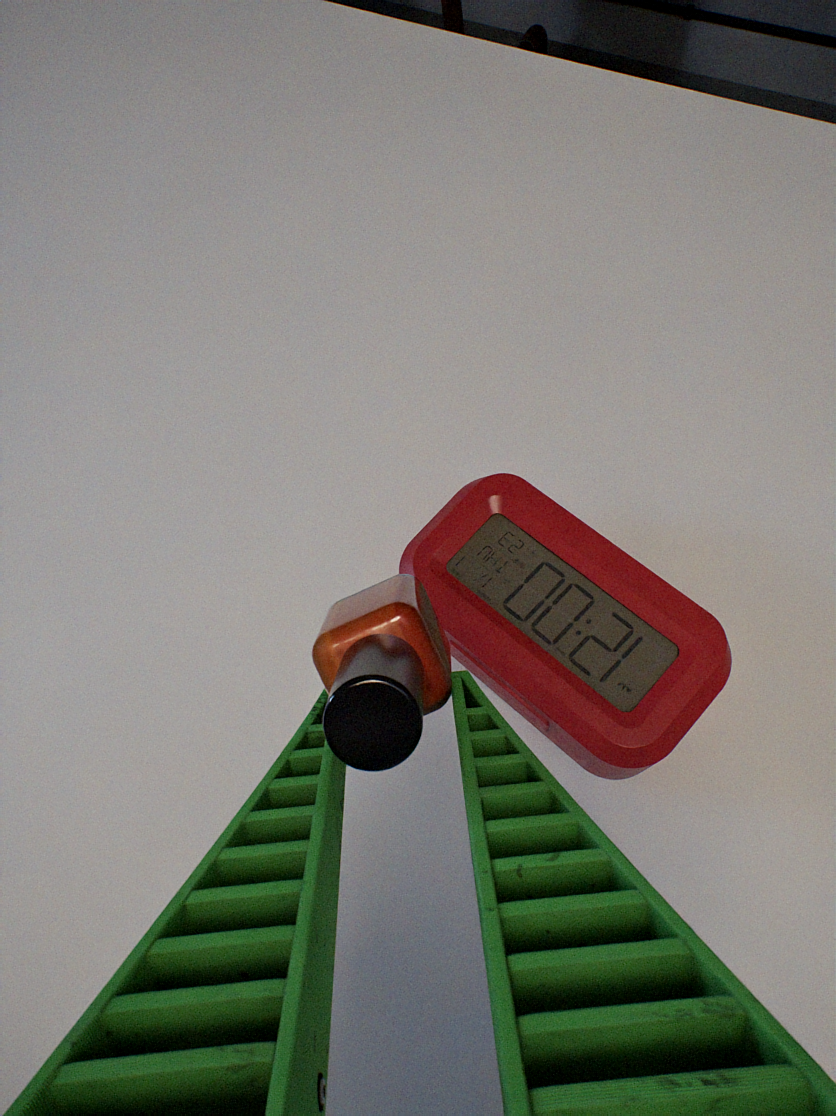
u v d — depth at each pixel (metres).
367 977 0.327
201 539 0.412
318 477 0.416
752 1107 0.089
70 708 0.388
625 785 0.340
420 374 0.431
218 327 0.461
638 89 0.483
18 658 0.402
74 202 0.514
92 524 0.424
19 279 0.496
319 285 0.462
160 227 0.496
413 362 0.434
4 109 0.556
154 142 0.524
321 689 0.374
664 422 0.400
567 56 1.527
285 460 0.422
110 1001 0.108
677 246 0.438
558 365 0.421
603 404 0.409
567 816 0.134
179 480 0.427
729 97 1.435
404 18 1.629
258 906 0.125
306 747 0.168
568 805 0.136
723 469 0.387
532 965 0.106
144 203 0.505
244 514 0.414
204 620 0.395
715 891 0.321
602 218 0.452
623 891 0.117
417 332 0.441
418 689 0.147
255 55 0.541
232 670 0.384
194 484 0.425
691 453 0.392
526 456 0.404
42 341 0.475
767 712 0.343
